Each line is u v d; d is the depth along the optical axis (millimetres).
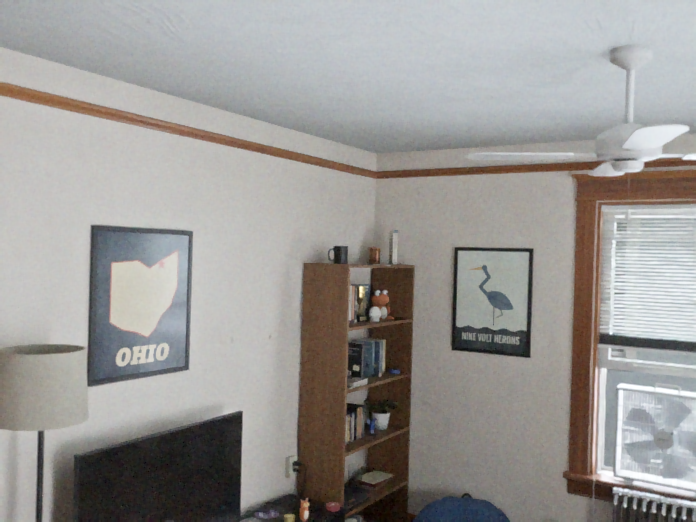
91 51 2427
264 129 3631
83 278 2715
